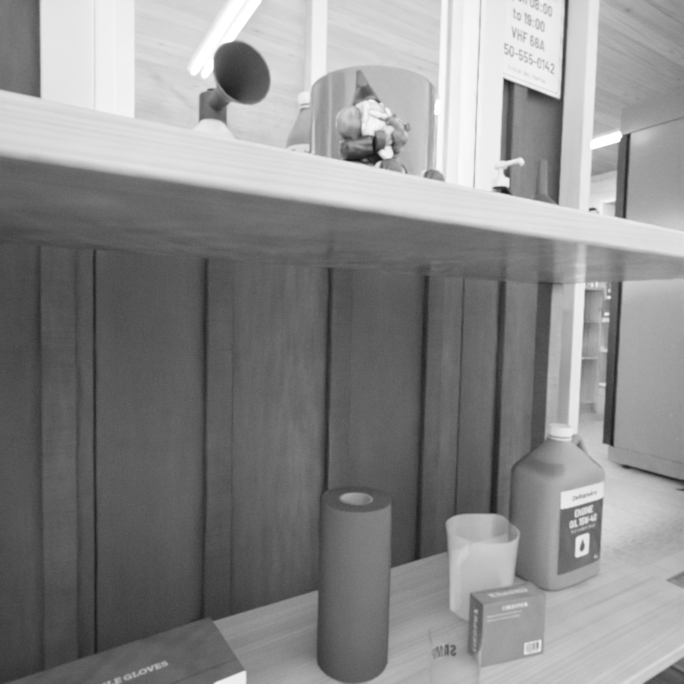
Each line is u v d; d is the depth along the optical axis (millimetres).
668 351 2509
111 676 554
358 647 658
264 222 444
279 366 973
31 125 270
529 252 604
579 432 3578
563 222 504
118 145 292
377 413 1100
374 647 667
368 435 1091
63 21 728
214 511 903
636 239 572
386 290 1092
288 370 983
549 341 1111
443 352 1188
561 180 1335
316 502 1034
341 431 1032
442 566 976
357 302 1056
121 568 846
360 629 657
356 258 715
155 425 860
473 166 1176
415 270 884
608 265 728
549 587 890
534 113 1300
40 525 780
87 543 816
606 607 850
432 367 1149
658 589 911
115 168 293
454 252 621
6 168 289
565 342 1329
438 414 1167
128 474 842
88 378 802
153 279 844
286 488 996
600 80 3455
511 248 573
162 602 884
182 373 878
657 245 596
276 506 987
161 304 853
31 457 769
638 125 2626
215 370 889
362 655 660
